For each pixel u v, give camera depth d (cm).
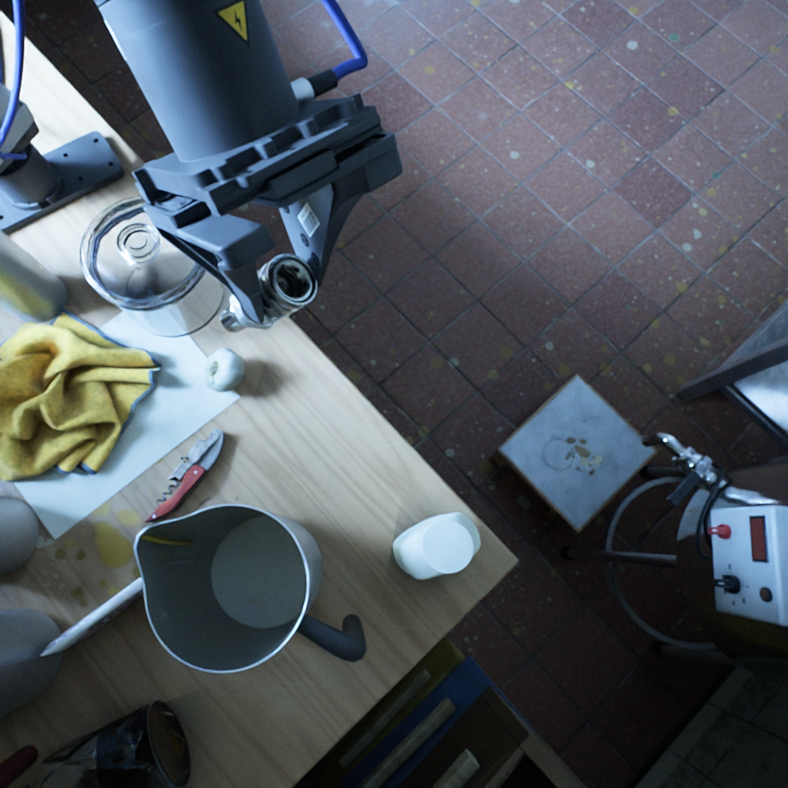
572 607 140.5
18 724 51.0
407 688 117.9
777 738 111.4
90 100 175.0
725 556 77.8
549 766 68.8
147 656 52.8
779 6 193.4
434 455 149.4
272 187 20.3
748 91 184.0
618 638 139.1
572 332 159.8
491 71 182.9
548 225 168.6
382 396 153.1
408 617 54.5
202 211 23.8
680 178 174.5
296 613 54.0
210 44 19.2
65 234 63.9
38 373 58.7
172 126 21.2
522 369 156.4
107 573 54.6
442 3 189.6
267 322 32.7
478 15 188.7
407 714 111.9
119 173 65.3
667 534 145.9
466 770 72.3
